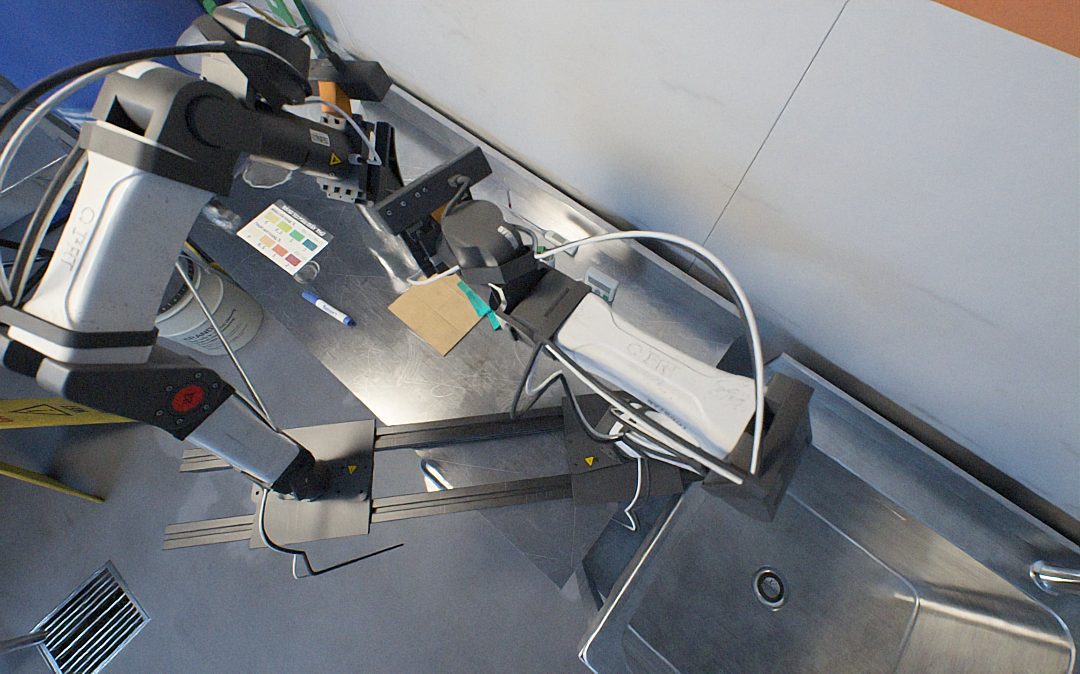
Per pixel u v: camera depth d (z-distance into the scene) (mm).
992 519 717
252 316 1775
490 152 938
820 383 751
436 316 857
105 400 310
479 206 364
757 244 703
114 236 295
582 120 756
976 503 715
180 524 667
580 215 875
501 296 390
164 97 291
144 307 329
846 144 495
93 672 1338
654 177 744
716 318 829
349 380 806
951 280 533
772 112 523
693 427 330
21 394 1694
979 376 612
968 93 391
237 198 980
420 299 873
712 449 325
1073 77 343
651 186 767
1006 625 739
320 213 964
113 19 1076
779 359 778
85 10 1031
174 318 1475
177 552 1474
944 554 747
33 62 1064
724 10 473
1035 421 607
